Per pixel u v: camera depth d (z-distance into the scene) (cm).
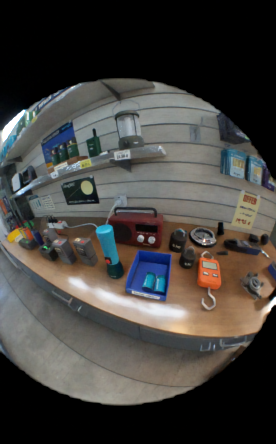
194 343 37.2
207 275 31.4
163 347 73.6
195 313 25.6
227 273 32.3
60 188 84.0
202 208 53.6
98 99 31.7
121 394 39.8
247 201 37.5
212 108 17.5
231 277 30.5
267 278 22.1
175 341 42.3
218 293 27.9
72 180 75.0
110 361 69.1
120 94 28.3
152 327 25.5
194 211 56.7
